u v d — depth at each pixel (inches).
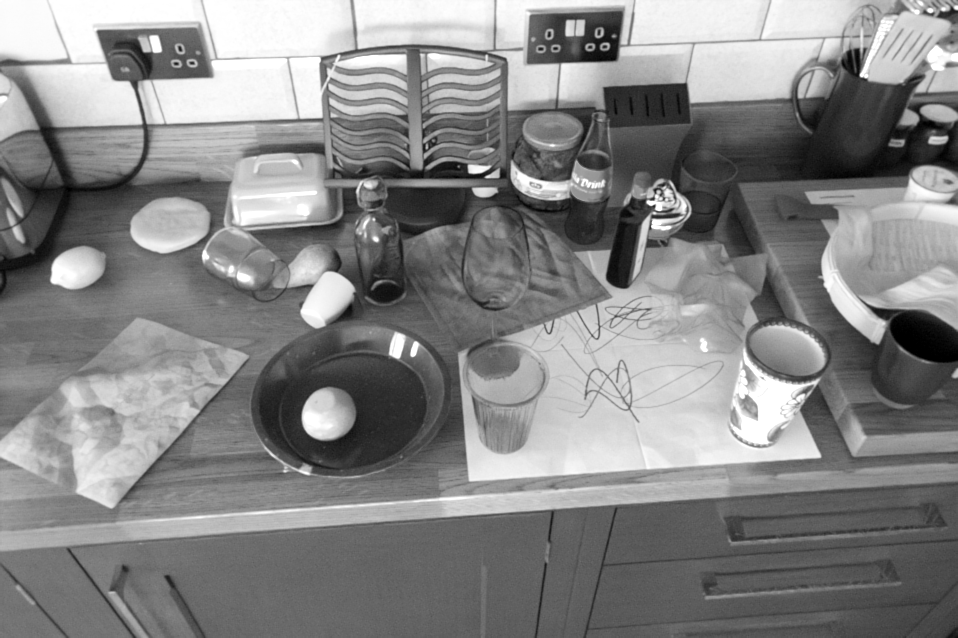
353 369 39.58
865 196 46.85
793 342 34.63
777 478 35.56
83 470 35.18
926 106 50.52
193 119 47.72
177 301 42.94
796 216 45.53
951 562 45.70
